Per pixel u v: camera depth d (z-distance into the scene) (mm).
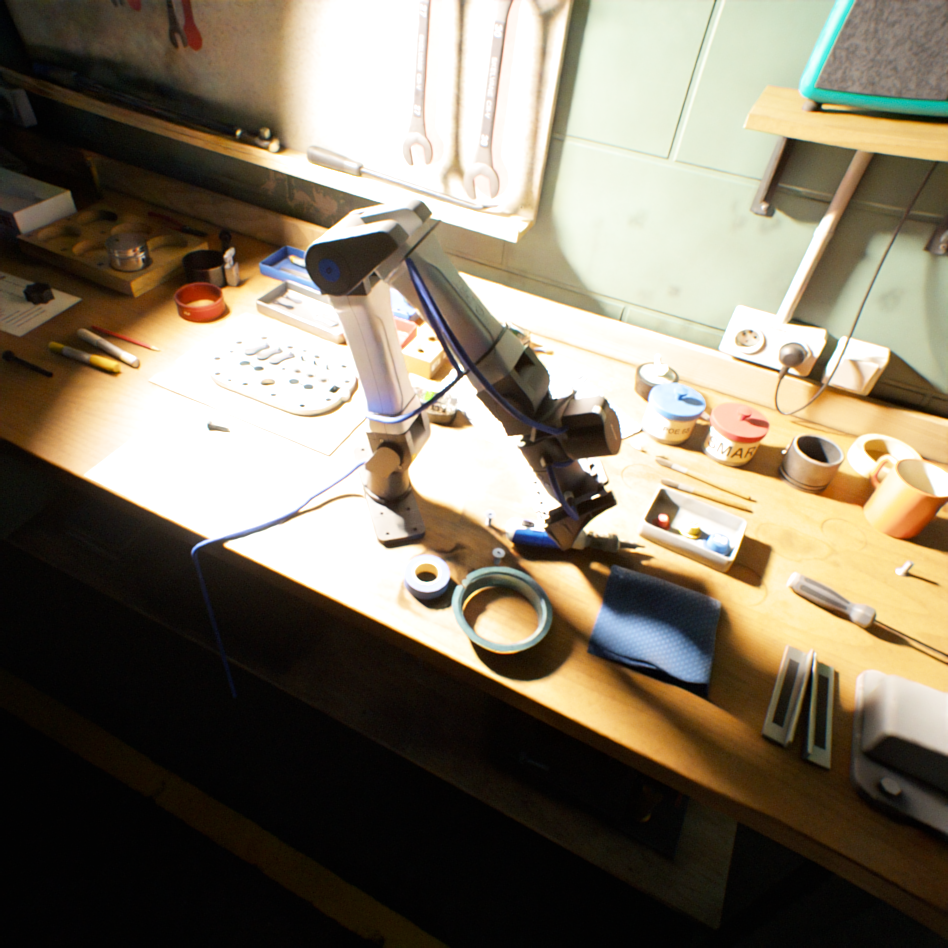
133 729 1672
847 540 1031
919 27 801
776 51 962
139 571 1754
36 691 1724
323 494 1025
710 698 832
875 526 1048
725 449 1109
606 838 1379
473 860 1518
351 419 1146
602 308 1305
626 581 924
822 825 739
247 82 1346
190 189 1568
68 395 1144
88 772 1596
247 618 1671
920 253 1027
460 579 929
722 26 972
